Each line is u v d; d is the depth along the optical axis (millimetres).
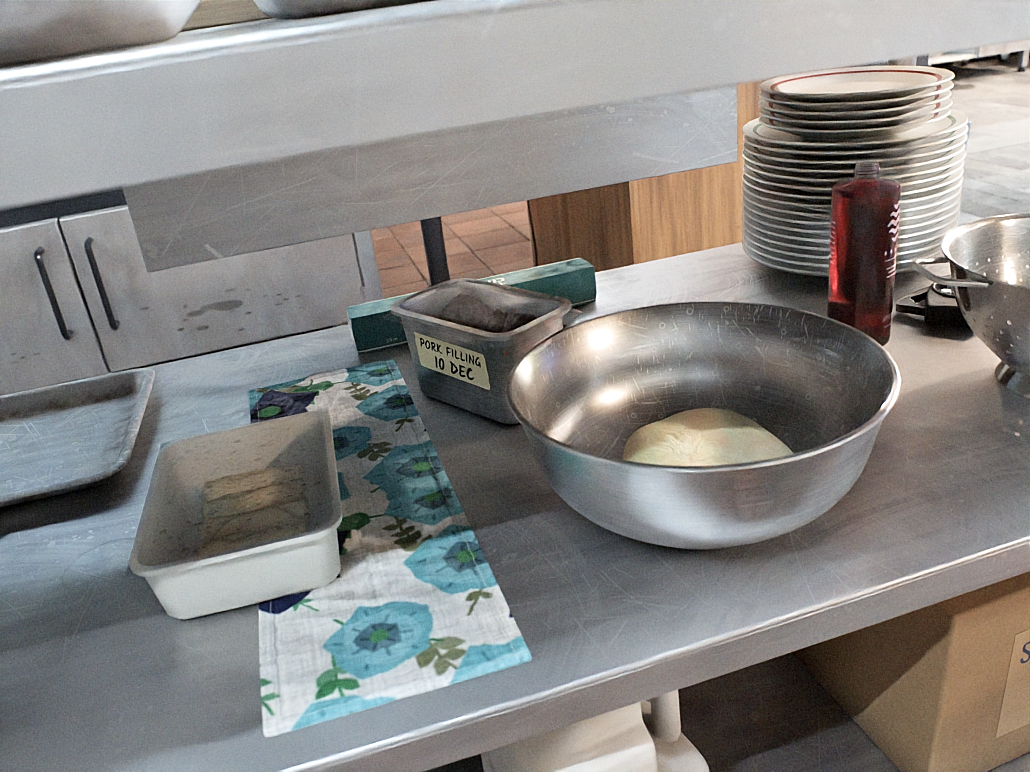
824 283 1068
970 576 587
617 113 715
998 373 796
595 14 337
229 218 659
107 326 2002
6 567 704
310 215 676
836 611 561
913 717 746
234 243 668
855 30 371
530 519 681
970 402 764
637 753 631
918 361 848
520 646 552
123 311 1999
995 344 736
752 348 741
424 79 329
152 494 668
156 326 2034
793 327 713
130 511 764
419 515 702
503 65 335
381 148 672
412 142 677
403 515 705
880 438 728
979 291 717
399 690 529
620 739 633
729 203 1926
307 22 365
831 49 371
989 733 747
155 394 998
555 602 588
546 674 529
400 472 768
